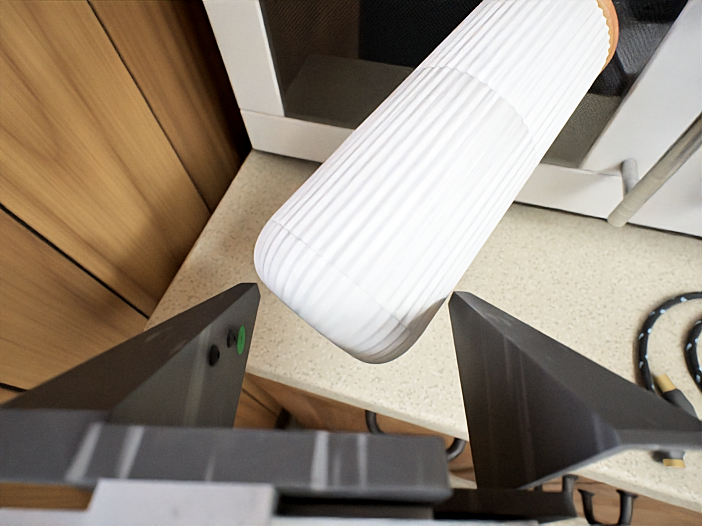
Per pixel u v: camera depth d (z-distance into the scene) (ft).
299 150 1.199
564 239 1.097
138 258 1.259
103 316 1.171
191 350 0.295
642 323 0.960
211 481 0.165
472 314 0.427
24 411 0.195
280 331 0.979
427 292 0.446
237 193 1.227
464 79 0.457
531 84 0.458
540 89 0.463
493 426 0.356
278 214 0.485
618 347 0.930
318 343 0.960
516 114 0.456
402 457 0.174
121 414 0.204
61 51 0.870
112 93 1.023
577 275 1.035
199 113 1.389
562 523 3.176
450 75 0.463
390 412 0.914
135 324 1.318
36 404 0.200
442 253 0.442
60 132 0.911
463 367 0.451
